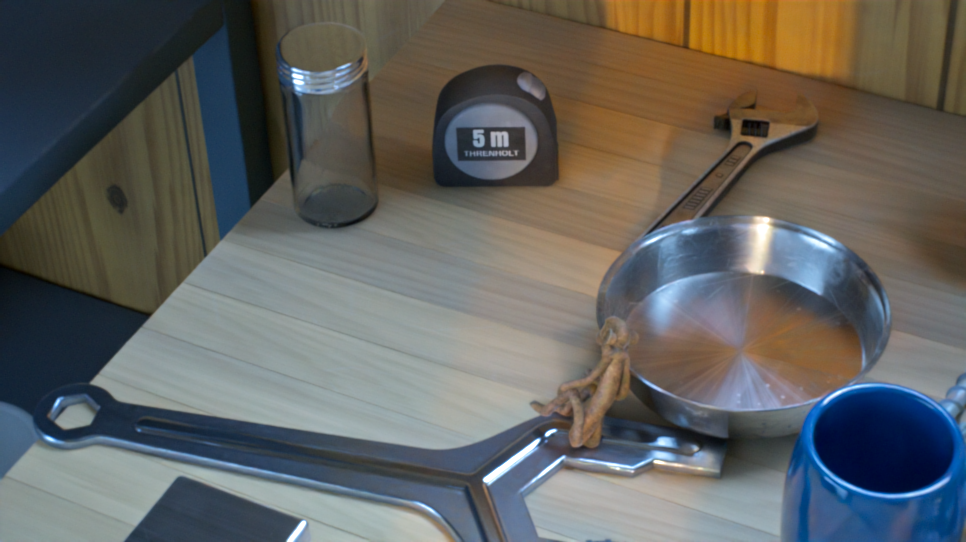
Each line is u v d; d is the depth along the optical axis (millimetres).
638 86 1193
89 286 1674
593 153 1141
